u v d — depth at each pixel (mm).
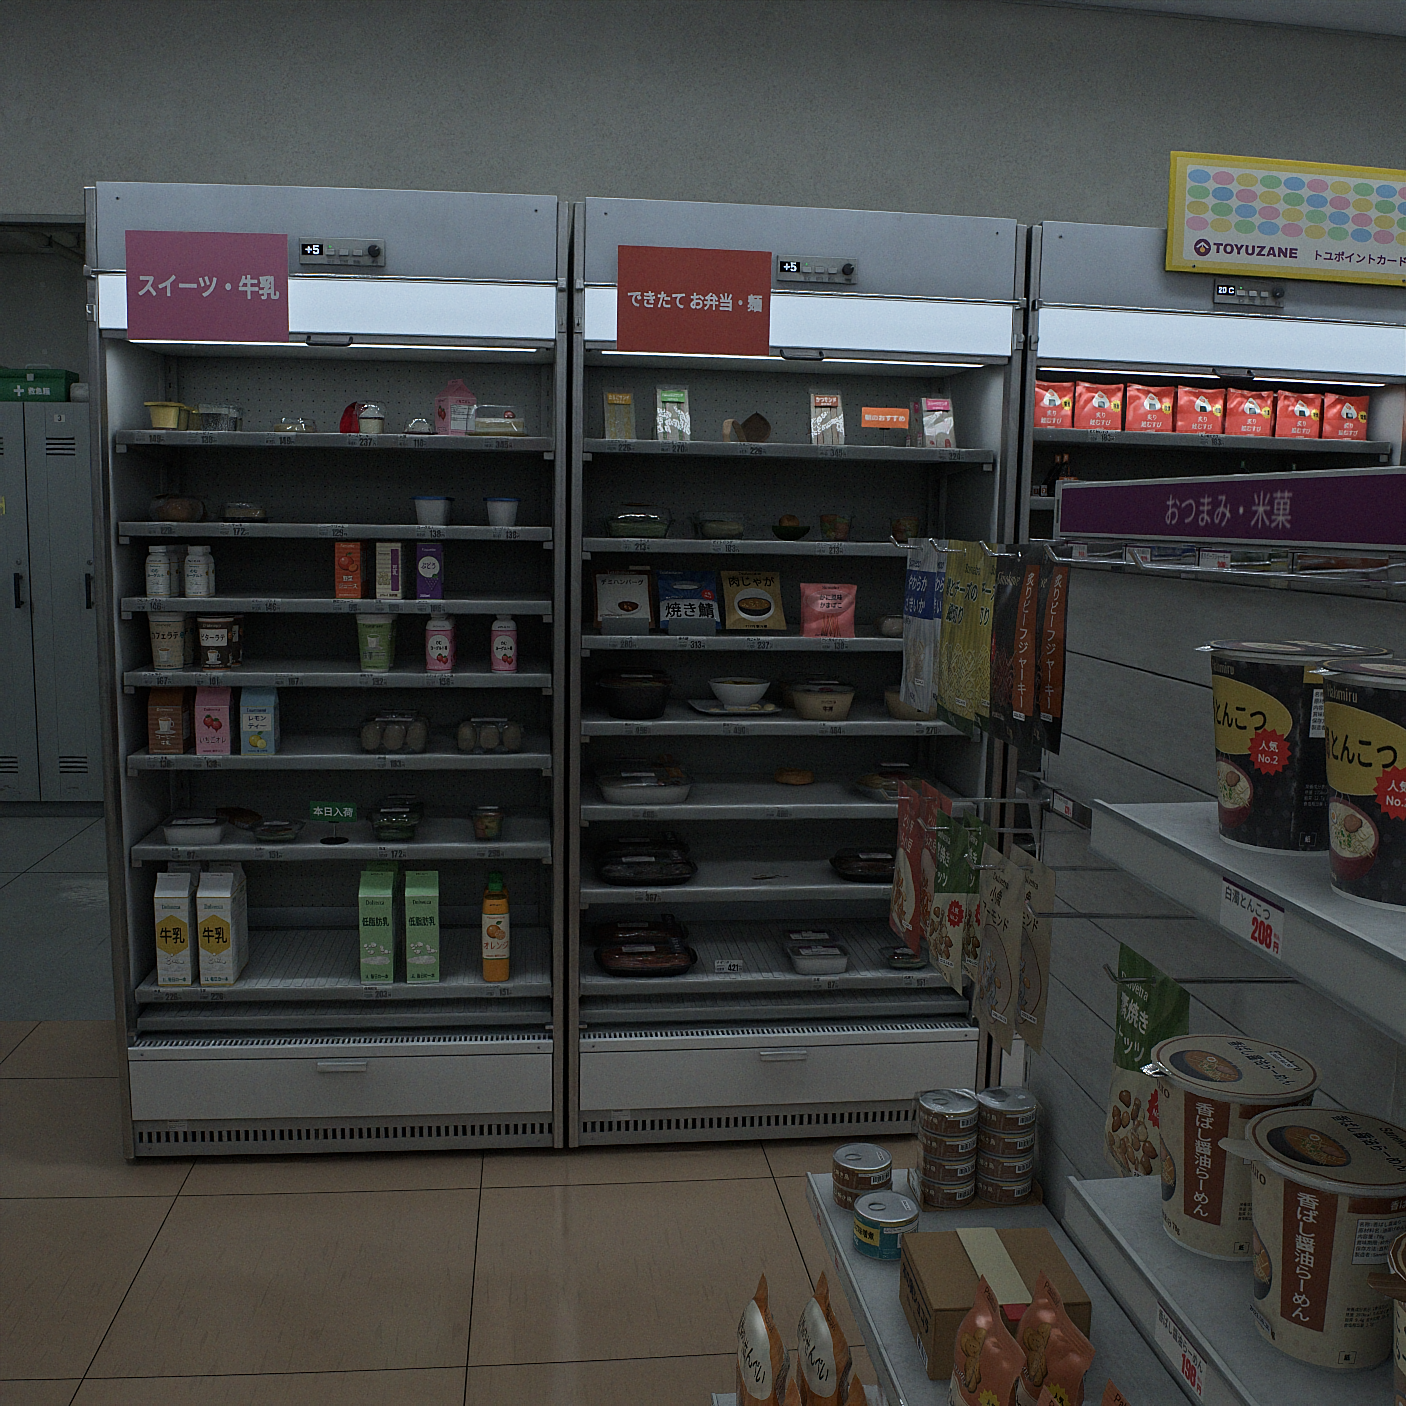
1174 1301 731
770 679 3288
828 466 3232
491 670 2880
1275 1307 683
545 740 3040
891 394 3226
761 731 2885
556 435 2668
